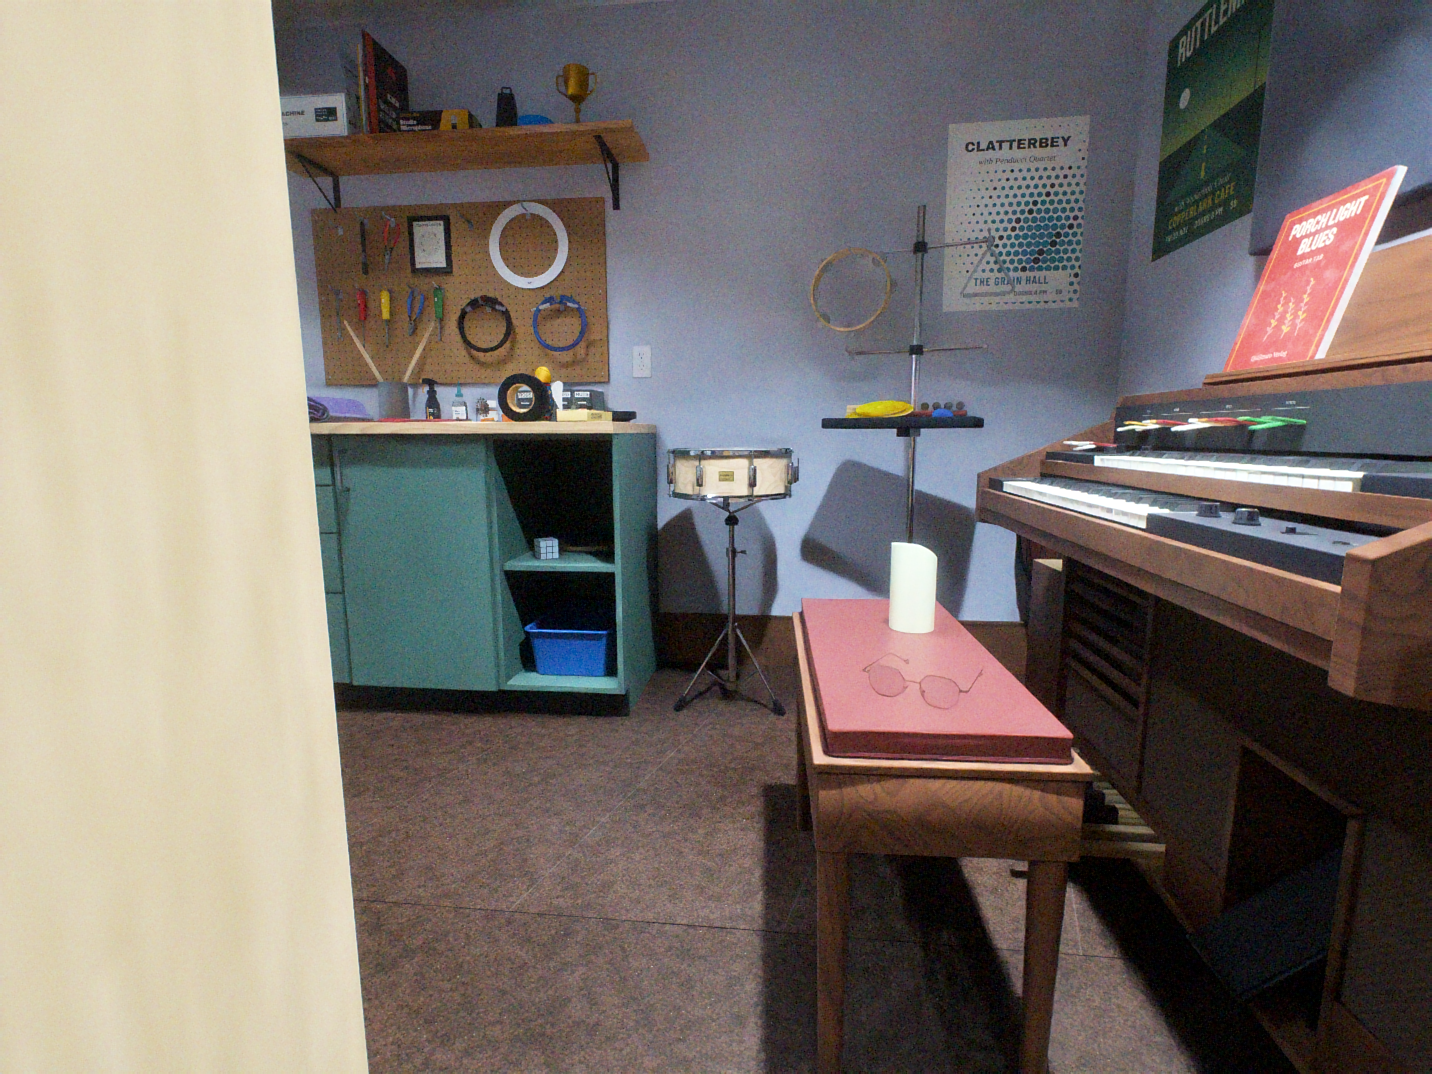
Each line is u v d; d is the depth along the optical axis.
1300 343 1.085
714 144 2.239
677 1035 0.953
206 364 0.104
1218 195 1.703
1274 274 1.203
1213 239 1.722
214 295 0.106
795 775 1.676
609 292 2.348
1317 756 0.865
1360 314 0.998
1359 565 0.531
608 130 2.034
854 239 2.235
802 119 2.199
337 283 2.437
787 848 1.381
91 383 0.086
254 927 0.115
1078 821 0.758
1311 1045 0.892
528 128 2.047
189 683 0.101
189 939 0.101
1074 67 2.092
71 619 0.083
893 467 2.330
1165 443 1.332
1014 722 0.791
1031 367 2.234
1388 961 0.759
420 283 2.403
